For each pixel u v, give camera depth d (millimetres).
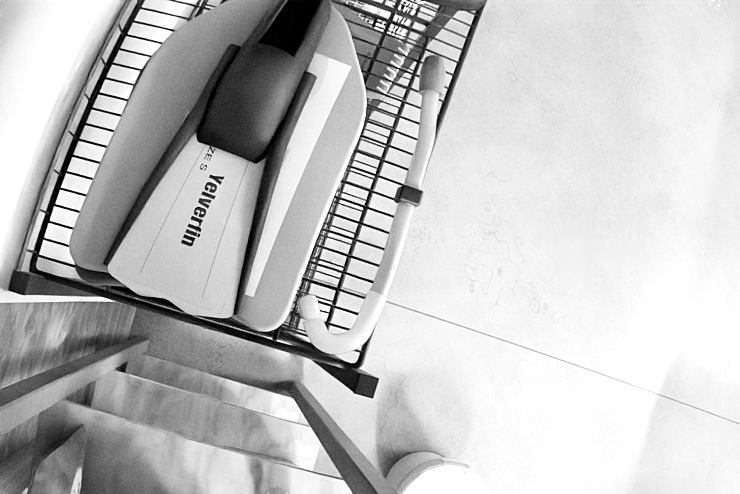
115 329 1763
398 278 2059
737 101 2420
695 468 2540
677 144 2336
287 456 1457
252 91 609
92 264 630
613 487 2414
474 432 2203
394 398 2102
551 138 2164
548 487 2321
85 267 630
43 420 866
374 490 854
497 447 2237
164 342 1852
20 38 226
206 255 660
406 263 2061
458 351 2151
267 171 659
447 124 2043
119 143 620
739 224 2478
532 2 2077
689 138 2352
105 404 1310
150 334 1835
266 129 642
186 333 1871
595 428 2353
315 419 1416
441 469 1902
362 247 2010
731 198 2451
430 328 2112
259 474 988
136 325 1818
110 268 627
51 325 1186
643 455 2441
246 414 1417
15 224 595
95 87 652
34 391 708
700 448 2535
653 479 2472
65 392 884
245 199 665
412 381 2114
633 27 2219
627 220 2297
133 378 1325
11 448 1074
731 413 2571
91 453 898
